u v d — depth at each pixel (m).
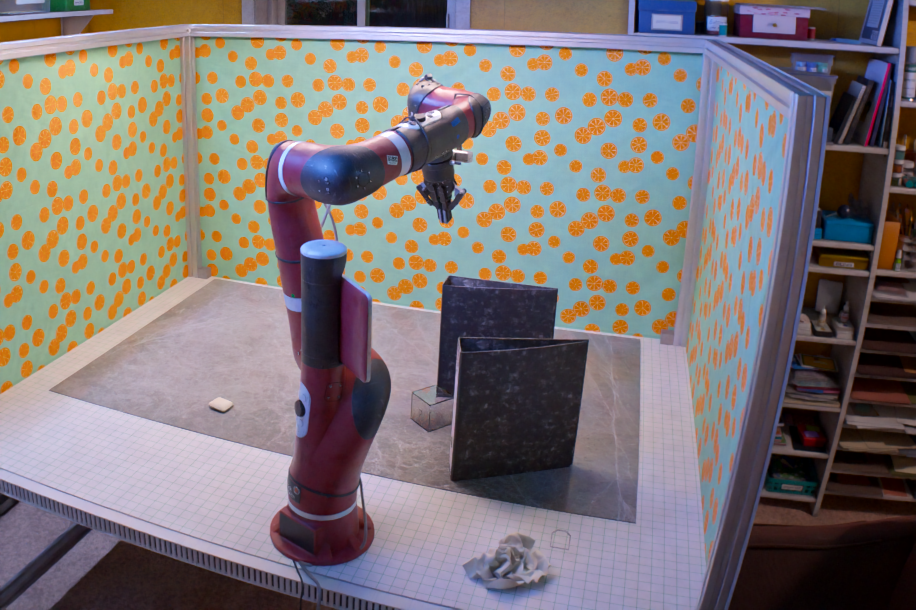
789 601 1.484
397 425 1.861
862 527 1.502
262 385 2.071
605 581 1.281
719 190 1.842
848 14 2.376
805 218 0.929
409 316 2.513
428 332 2.389
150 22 3.555
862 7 2.351
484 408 1.591
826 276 2.547
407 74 2.456
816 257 2.368
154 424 1.873
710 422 1.546
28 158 2.056
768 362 0.977
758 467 1.003
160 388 2.049
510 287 1.937
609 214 2.276
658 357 2.155
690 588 1.233
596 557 1.349
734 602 1.515
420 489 1.604
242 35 2.620
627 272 2.282
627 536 1.400
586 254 2.325
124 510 1.531
